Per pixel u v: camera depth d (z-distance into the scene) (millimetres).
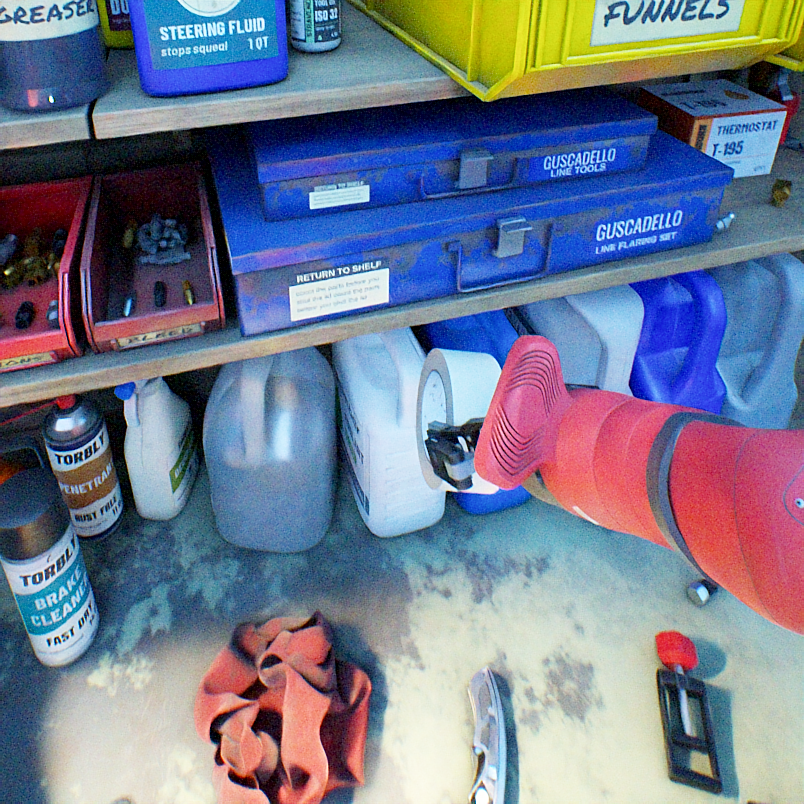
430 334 839
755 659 655
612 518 345
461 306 558
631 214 582
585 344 787
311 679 612
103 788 577
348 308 535
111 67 503
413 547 768
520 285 573
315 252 502
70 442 715
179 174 644
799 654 658
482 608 705
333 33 519
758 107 719
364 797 567
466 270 554
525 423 377
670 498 293
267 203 518
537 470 395
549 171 568
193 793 572
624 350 718
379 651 669
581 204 558
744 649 663
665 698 610
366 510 776
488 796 555
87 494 751
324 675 612
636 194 571
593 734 603
